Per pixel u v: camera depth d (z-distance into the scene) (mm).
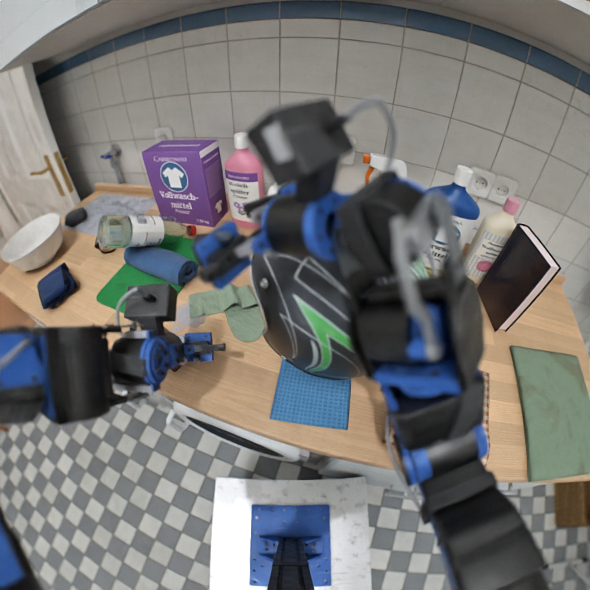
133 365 254
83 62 600
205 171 632
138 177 966
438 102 513
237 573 474
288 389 445
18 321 1500
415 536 829
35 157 791
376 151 663
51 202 982
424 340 161
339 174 749
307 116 155
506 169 560
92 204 888
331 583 455
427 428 175
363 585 451
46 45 357
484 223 525
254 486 656
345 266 210
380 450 375
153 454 1062
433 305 175
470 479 174
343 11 416
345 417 413
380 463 361
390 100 552
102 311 542
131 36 528
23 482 790
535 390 413
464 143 561
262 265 351
